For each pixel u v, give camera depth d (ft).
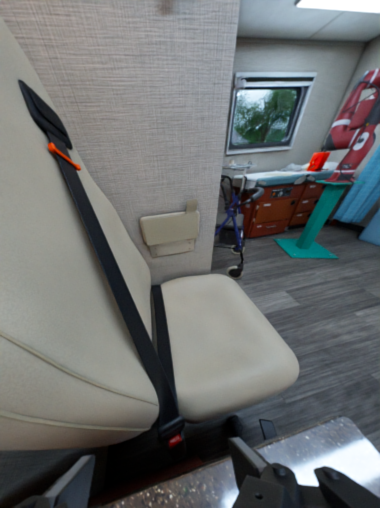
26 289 0.418
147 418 0.835
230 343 1.615
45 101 0.901
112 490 1.233
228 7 1.108
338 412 2.098
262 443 0.561
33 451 0.952
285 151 6.838
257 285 4.268
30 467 0.918
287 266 4.889
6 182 0.522
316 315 3.359
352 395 2.231
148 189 1.735
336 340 2.889
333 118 6.446
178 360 1.470
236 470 0.262
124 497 0.472
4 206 0.487
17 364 0.349
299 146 6.839
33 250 0.529
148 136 1.451
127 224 1.931
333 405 2.158
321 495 0.174
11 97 0.662
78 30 1.033
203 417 1.201
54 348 0.424
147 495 0.469
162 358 1.472
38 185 0.670
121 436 0.761
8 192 0.517
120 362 0.735
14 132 0.624
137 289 1.541
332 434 0.543
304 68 5.287
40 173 0.705
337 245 5.739
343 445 0.521
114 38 1.083
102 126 1.342
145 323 1.415
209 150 1.632
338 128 4.014
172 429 1.033
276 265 4.974
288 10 3.830
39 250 0.558
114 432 0.686
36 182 0.663
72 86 1.172
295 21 4.168
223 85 1.351
